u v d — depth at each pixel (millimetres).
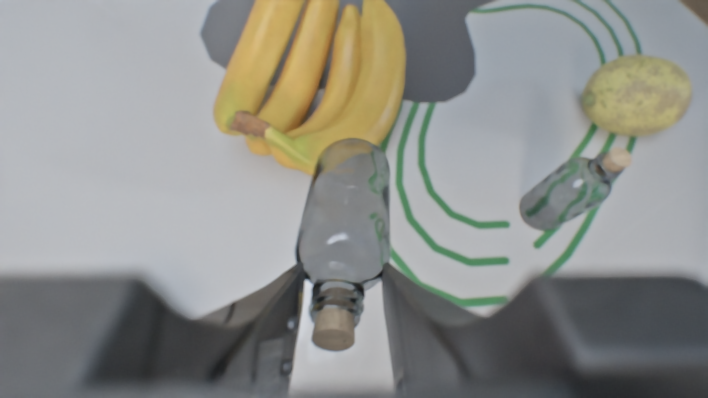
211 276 284
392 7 416
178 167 314
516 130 372
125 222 291
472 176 345
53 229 283
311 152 260
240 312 85
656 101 326
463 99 379
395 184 332
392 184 332
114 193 299
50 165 301
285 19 306
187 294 277
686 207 361
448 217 326
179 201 303
